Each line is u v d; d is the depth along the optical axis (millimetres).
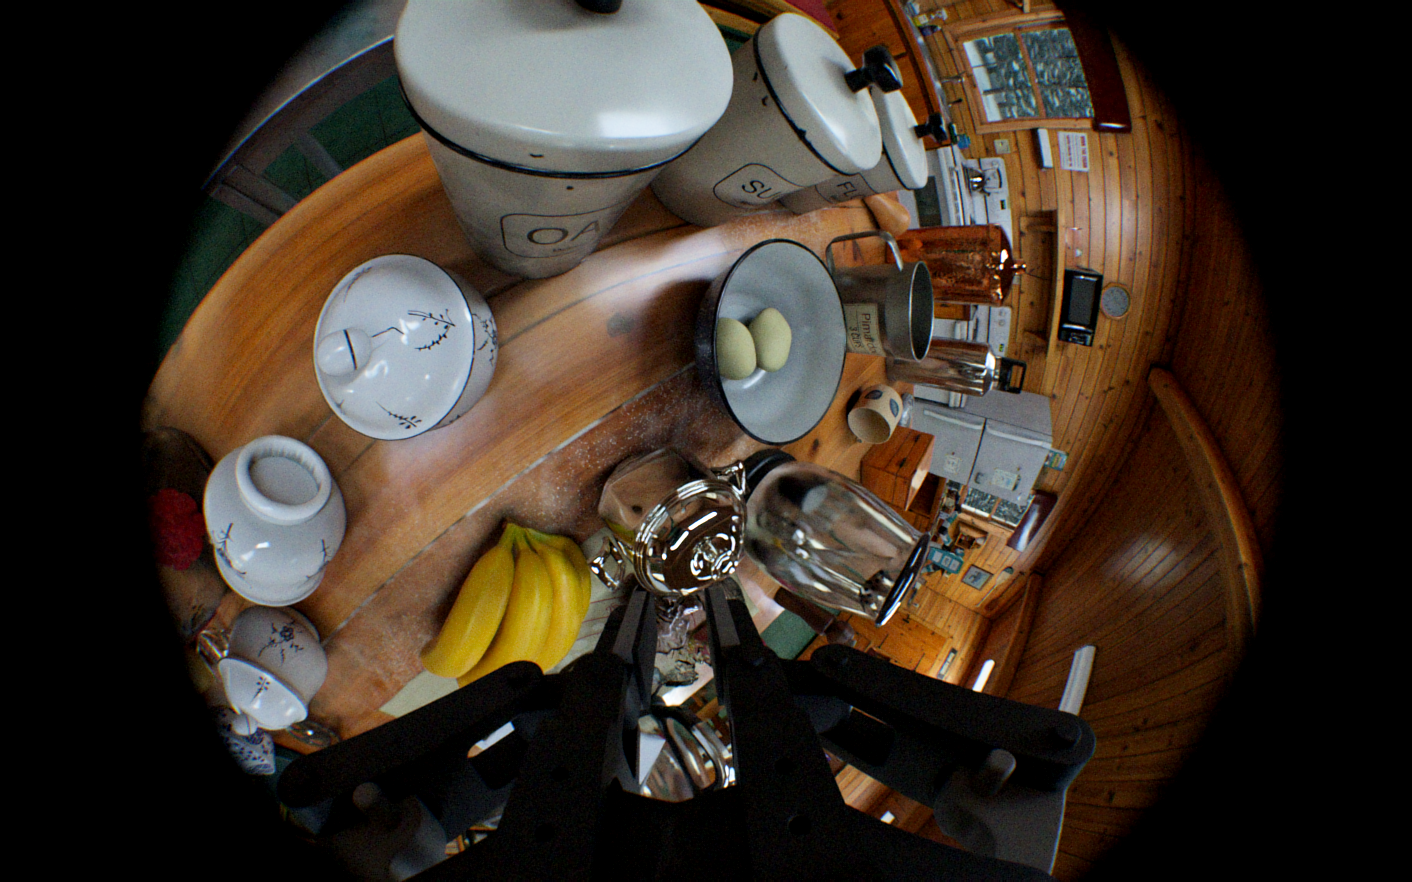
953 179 969
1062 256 821
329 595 90
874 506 243
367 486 116
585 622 265
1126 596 543
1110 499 1110
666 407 262
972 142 927
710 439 305
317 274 58
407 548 142
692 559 169
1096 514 1295
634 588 296
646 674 61
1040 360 1484
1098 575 953
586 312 194
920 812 898
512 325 164
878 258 434
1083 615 929
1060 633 1124
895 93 110
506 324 161
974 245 306
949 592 3803
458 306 87
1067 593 1324
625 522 180
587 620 266
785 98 78
